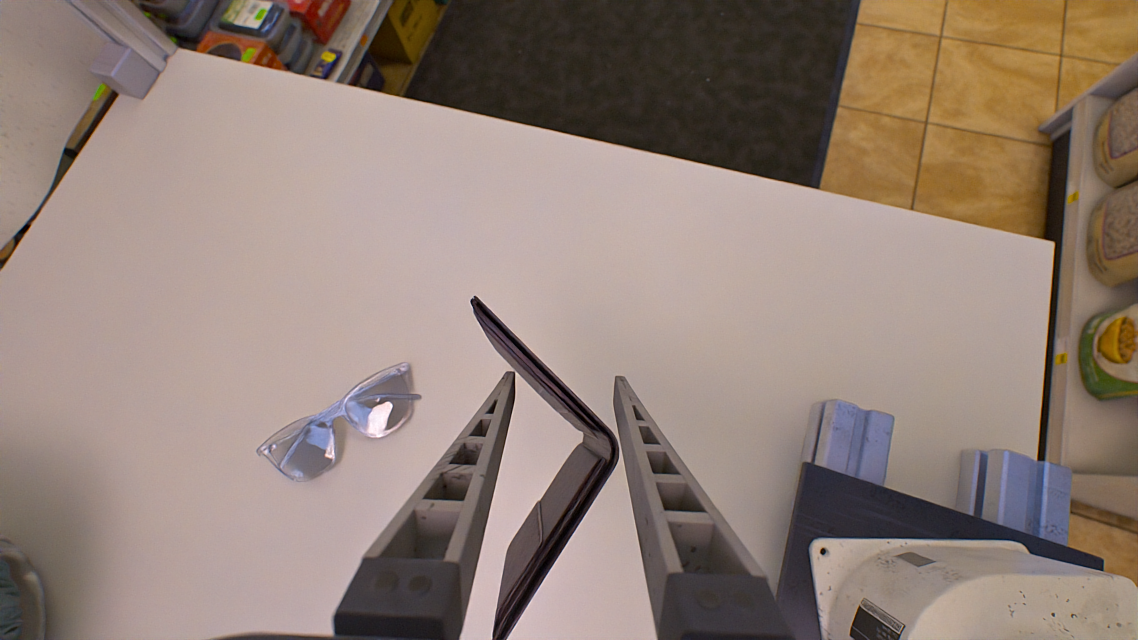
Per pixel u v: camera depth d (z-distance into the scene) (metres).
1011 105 1.215
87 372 0.435
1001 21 1.288
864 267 0.387
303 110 0.496
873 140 1.228
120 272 0.462
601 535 0.351
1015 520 0.292
